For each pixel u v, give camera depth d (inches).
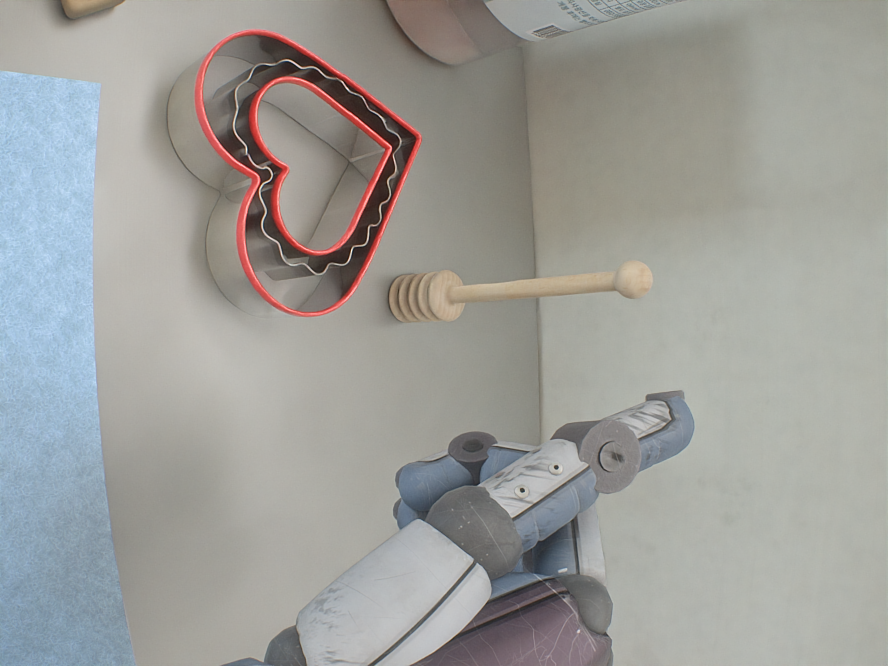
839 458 9.65
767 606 10.46
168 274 7.73
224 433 8.28
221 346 8.28
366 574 4.09
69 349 6.66
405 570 4.03
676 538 11.82
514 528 4.35
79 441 6.71
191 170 7.88
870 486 9.24
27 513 6.16
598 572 4.48
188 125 7.30
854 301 9.45
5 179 6.04
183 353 7.87
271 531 8.76
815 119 9.68
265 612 8.59
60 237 6.57
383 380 10.40
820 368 9.91
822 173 9.69
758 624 10.56
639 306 12.31
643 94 11.96
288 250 8.26
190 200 7.94
